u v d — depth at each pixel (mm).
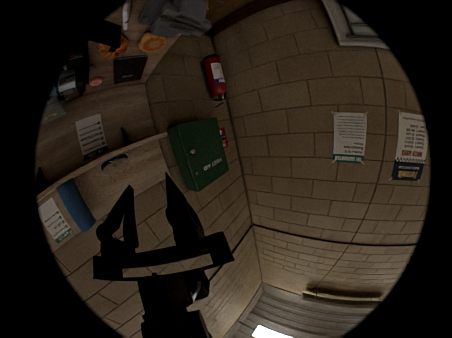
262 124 1122
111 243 68
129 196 121
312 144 926
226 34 818
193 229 86
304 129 917
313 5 281
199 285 106
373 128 537
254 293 2591
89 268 264
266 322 2231
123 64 270
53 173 181
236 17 645
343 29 282
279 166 1207
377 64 286
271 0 399
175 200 103
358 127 622
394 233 522
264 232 1785
